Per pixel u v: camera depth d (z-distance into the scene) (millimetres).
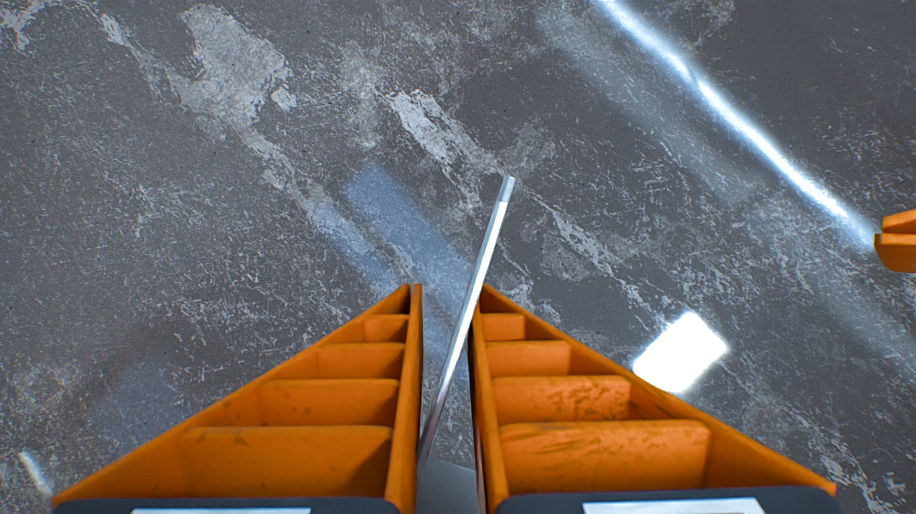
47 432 445
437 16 491
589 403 95
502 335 120
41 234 476
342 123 478
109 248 470
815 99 458
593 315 438
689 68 469
